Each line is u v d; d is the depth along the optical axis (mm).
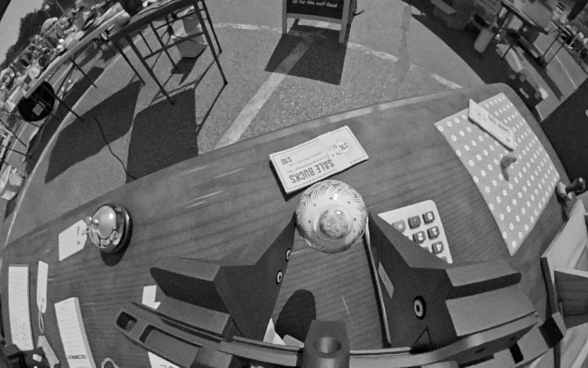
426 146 284
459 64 1425
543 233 194
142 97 1530
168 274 54
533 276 172
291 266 236
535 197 222
